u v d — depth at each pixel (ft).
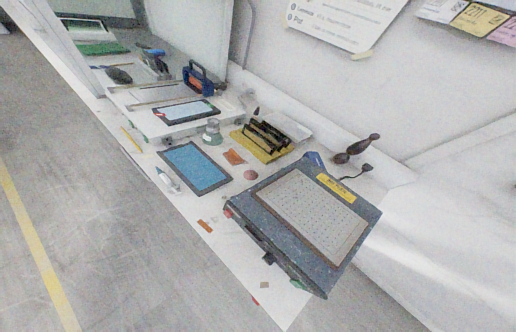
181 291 2.712
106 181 3.570
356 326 2.919
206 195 1.347
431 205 1.856
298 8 1.571
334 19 1.442
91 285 2.534
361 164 1.888
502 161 1.307
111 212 3.217
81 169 3.617
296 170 1.320
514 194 1.368
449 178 1.601
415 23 1.203
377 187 1.844
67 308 2.339
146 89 1.776
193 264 2.976
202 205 1.288
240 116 1.961
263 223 1.028
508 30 0.942
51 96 4.748
